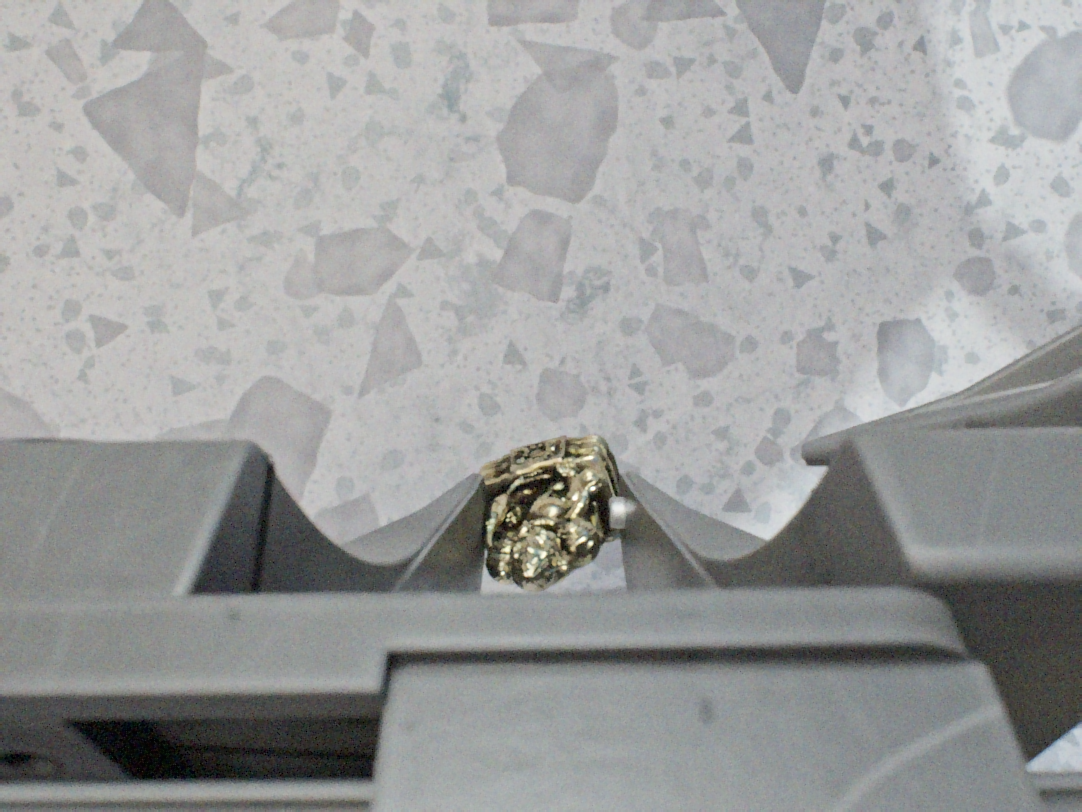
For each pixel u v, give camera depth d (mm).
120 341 255
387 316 263
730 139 276
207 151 259
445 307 265
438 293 265
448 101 267
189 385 257
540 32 270
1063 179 288
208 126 259
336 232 262
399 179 265
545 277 269
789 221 278
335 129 263
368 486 262
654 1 274
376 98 264
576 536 139
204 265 258
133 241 256
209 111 259
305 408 260
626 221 272
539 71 270
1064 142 288
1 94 253
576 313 270
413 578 89
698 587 87
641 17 274
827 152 279
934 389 281
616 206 272
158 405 256
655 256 273
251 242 260
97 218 255
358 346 262
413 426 264
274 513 51
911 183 282
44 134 254
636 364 271
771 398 276
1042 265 286
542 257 269
